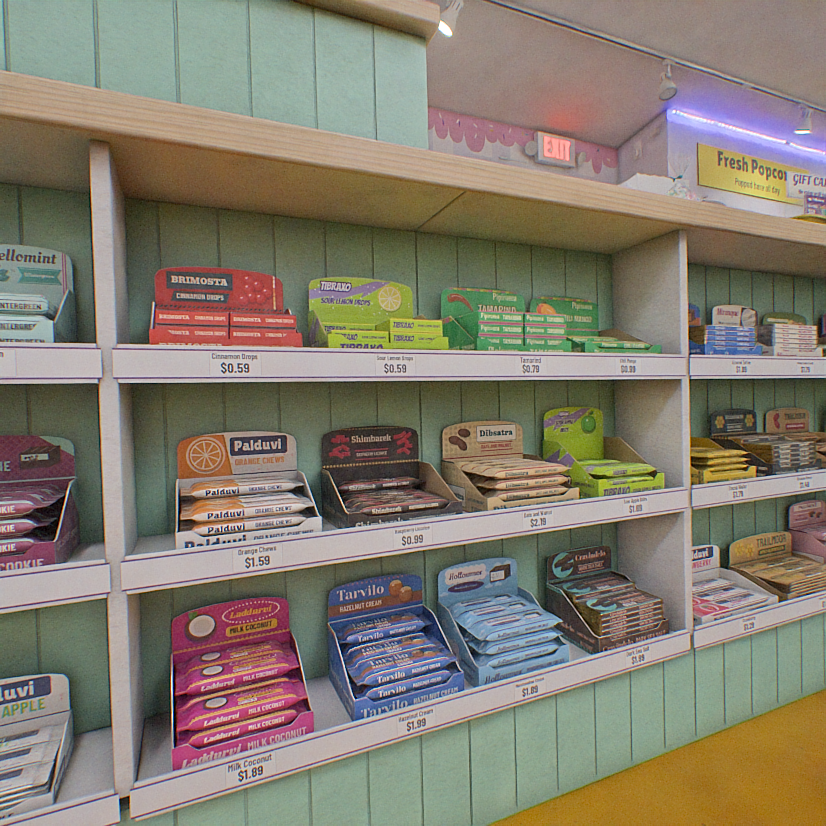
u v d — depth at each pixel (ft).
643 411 3.102
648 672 2.838
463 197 2.323
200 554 1.873
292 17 1.966
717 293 3.687
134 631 1.987
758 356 3.091
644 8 9.175
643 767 2.804
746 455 3.354
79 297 2.153
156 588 1.819
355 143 2.000
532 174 2.328
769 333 3.241
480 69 10.222
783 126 12.917
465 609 2.692
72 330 2.020
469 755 2.405
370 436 2.639
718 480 3.014
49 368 1.688
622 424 3.254
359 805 2.184
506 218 2.604
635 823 2.436
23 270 2.028
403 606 2.685
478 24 9.195
